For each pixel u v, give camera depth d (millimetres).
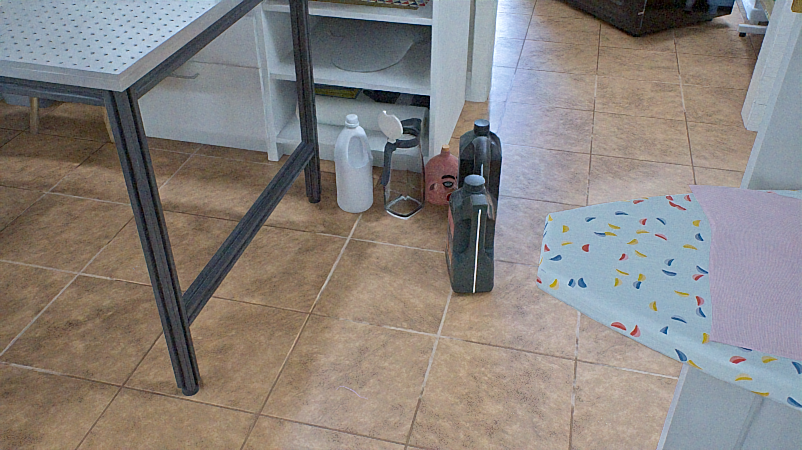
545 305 1905
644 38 3408
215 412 1619
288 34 2434
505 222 2208
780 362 587
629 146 2585
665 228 736
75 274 2008
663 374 1711
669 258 696
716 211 757
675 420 1215
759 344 602
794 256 697
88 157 2523
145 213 1365
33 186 2371
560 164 2485
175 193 2338
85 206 2277
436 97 2227
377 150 2378
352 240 2134
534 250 2096
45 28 1348
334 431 1576
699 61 3189
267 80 2330
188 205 2282
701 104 2852
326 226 2191
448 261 1980
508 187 2367
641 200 777
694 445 1235
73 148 2571
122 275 2005
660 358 1752
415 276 2000
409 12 2140
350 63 2373
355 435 1568
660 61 3191
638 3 3277
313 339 1803
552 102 2869
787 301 645
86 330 1830
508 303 1911
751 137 2636
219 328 1835
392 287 1963
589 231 731
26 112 2793
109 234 2158
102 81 1205
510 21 3593
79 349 1777
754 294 651
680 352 614
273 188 1974
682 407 1195
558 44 3352
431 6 2182
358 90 2711
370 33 2588
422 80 2278
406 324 1846
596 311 654
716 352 598
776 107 886
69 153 2543
